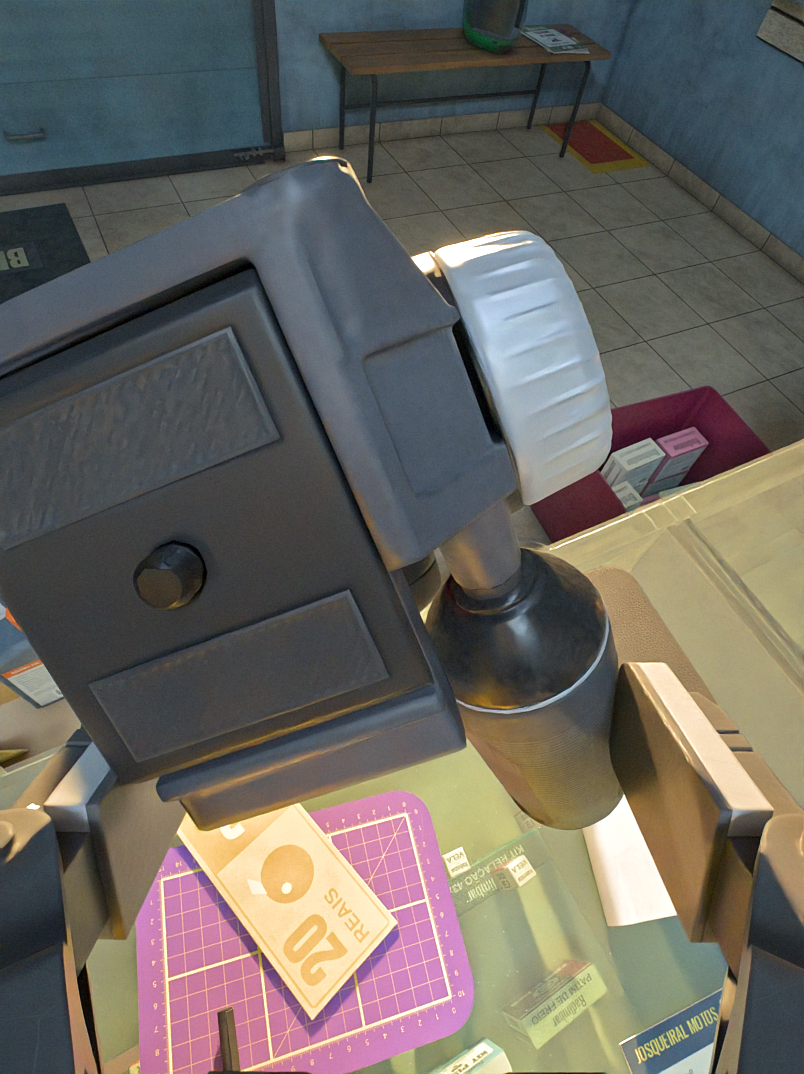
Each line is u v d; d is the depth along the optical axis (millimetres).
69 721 916
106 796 73
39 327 59
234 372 61
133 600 68
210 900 350
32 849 63
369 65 2216
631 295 2377
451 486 71
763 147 2554
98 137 2259
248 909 348
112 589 68
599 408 83
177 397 61
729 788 75
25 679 832
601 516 1412
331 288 60
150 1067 307
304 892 357
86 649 70
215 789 82
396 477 65
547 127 3135
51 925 55
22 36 1948
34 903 57
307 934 345
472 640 98
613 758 110
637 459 1569
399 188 2608
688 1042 341
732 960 71
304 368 61
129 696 72
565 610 98
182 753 74
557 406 81
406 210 2515
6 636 783
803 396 2165
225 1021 313
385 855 375
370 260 62
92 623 69
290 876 360
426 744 80
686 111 2804
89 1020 65
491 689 97
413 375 70
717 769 78
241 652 70
